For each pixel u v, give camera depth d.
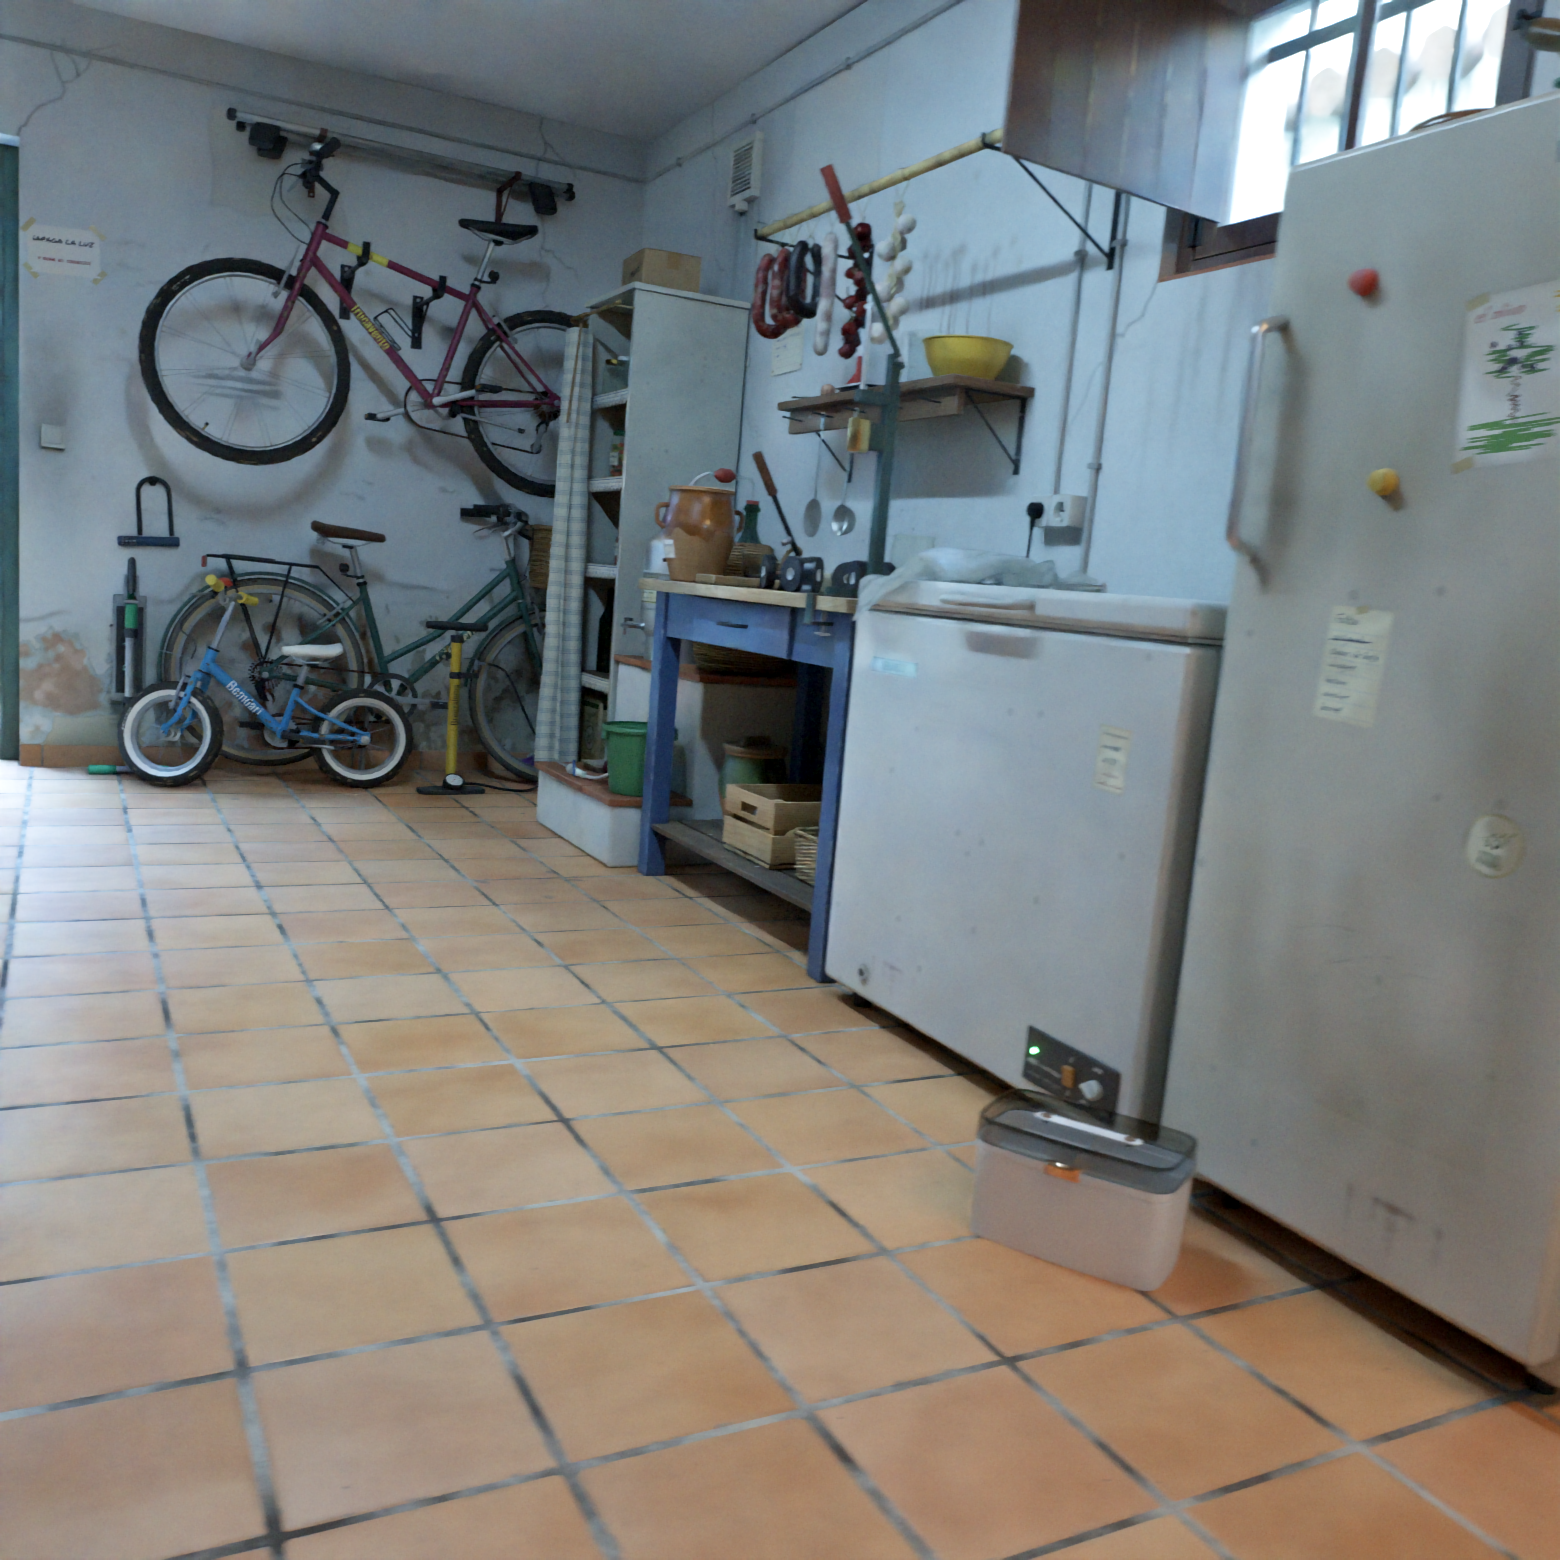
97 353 4.567
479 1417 1.347
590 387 4.624
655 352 4.365
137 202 4.546
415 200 4.945
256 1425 1.309
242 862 3.553
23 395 4.490
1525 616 1.466
